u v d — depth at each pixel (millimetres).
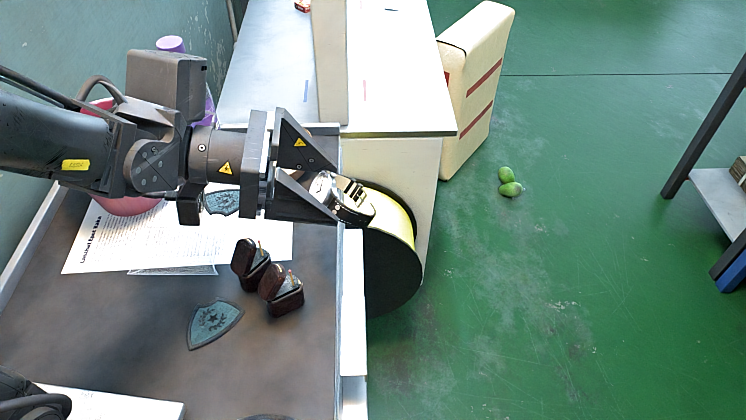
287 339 590
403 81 1315
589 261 1866
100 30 929
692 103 2567
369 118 1204
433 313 1708
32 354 574
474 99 1941
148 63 463
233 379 556
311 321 607
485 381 1545
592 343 1636
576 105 2546
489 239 1934
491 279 1806
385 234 1191
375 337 1644
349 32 1492
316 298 629
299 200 518
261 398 542
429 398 1507
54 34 785
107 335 592
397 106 1238
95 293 631
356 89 1287
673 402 1505
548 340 1642
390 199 1307
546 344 1632
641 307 1732
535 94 2610
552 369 1573
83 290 634
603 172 2203
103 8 942
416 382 1540
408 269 1296
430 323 1681
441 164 2064
